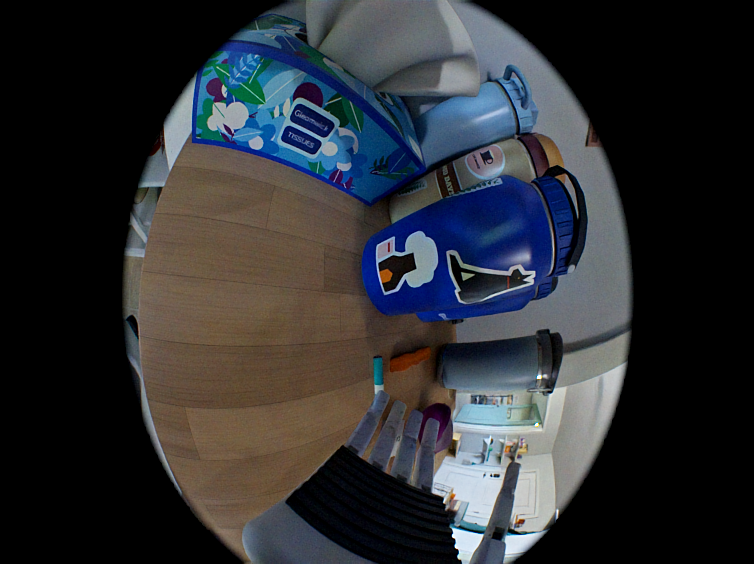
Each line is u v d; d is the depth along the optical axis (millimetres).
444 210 115
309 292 133
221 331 74
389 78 92
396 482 64
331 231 156
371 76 78
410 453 103
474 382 233
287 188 122
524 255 75
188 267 56
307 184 138
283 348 110
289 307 118
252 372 88
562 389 1219
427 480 80
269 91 50
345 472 59
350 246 173
